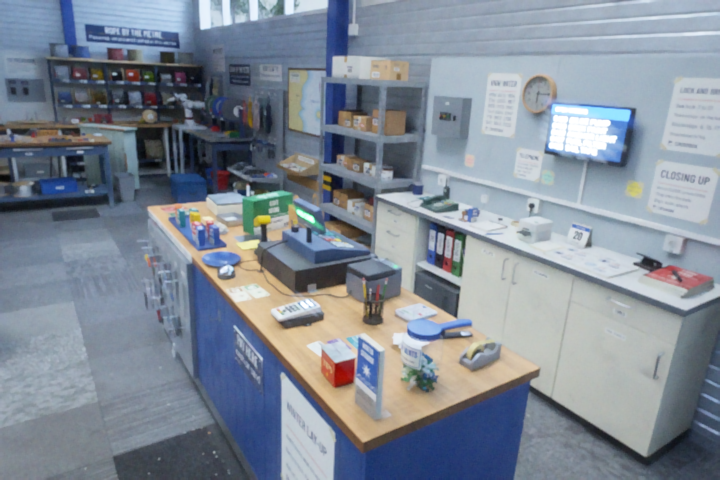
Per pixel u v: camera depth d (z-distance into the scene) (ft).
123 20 27.801
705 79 7.991
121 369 10.202
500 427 5.343
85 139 20.895
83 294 13.448
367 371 4.392
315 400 4.827
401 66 13.293
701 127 8.125
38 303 12.816
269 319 6.142
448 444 4.896
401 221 12.668
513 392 5.294
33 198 20.281
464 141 12.561
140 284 14.252
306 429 5.265
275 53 21.076
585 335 8.688
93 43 27.322
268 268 7.579
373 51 15.345
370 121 14.210
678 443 8.851
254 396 6.584
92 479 7.455
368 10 15.289
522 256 9.610
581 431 9.058
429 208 11.958
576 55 9.855
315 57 18.424
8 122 25.057
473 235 10.526
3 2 24.778
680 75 8.288
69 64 26.467
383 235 13.413
